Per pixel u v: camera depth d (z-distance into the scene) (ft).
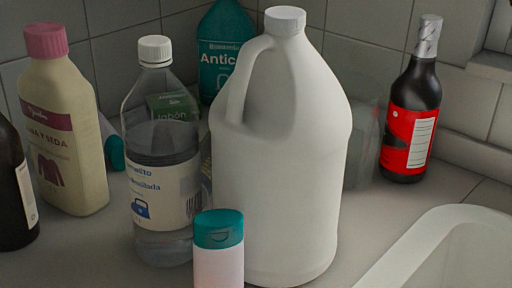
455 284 2.563
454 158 2.849
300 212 1.901
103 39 3.011
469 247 2.466
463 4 2.585
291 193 1.850
